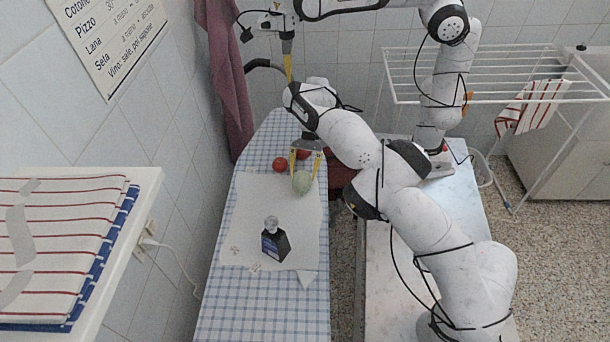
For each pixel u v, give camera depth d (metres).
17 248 0.360
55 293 0.319
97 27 0.663
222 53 1.173
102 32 0.679
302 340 0.859
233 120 1.460
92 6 0.649
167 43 0.979
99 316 0.345
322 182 1.225
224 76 1.262
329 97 0.988
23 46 0.504
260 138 1.413
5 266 0.347
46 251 0.356
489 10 1.687
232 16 1.151
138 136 0.824
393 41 1.837
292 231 1.086
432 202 0.656
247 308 0.923
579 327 1.637
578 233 1.988
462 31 0.891
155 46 0.908
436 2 0.908
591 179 1.909
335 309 1.758
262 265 1.007
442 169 1.377
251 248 1.051
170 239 1.002
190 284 1.159
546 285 1.786
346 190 0.753
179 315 1.068
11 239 0.370
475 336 0.630
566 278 1.806
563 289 1.767
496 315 0.638
